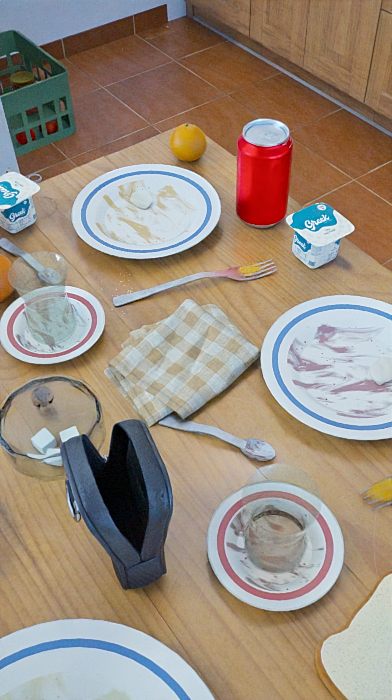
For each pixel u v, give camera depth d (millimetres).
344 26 2170
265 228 868
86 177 947
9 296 798
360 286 797
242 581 558
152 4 2810
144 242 848
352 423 653
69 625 529
